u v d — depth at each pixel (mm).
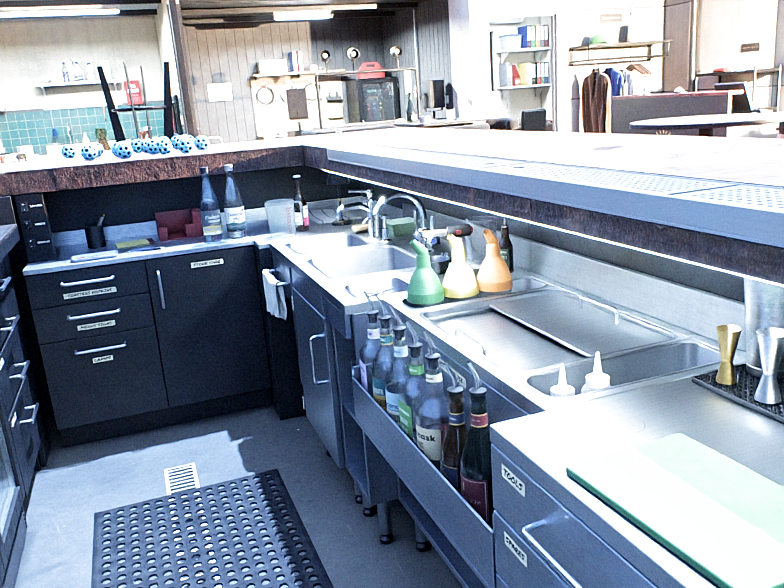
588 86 7975
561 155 1682
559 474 975
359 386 1854
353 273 2529
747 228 876
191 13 7869
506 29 10602
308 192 3418
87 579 2050
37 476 2673
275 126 9746
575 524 932
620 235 1122
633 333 1527
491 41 10643
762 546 777
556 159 1599
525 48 10460
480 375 1390
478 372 1397
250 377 3024
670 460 966
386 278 2117
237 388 3015
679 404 1156
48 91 8729
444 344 1539
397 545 2098
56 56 8675
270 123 9713
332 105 9950
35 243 2747
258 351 3010
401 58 9474
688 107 5777
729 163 1298
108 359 2805
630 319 1603
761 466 957
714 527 816
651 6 8262
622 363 1381
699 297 1441
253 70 9497
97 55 8824
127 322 2798
